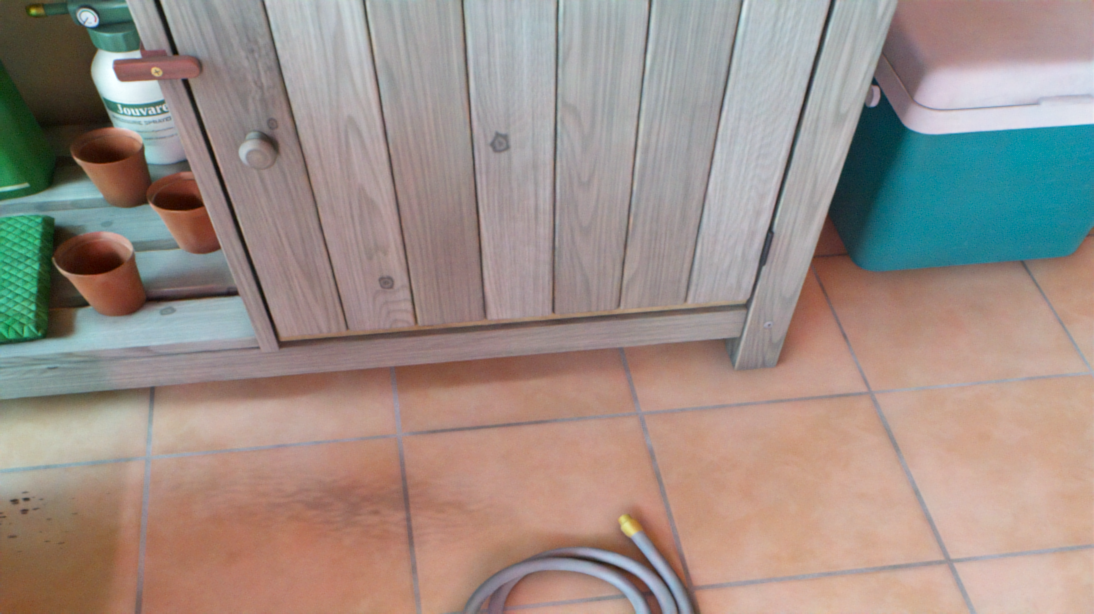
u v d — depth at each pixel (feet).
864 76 3.184
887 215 4.553
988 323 4.693
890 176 4.386
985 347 4.606
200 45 2.797
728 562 3.923
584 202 3.495
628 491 4.106
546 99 3.103
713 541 3.977
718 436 4.279
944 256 4.832
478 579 3.857
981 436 4.307
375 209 3.398
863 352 4.573
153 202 4.015
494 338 4.107
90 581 3.818
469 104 3.095
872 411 4.375
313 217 3.393
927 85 3.973
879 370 4.512
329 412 4.311
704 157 3.388
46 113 4.698
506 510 4.041
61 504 4.015
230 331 3.938
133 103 4.207
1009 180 4.431
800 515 4.056
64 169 4.479
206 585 3.818
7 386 3.974
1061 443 4.294
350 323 3.881
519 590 3.833
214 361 4.005
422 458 4.181
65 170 4.475
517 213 3.499
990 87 3.964
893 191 4.433
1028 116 4.112
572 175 3.382
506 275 3.762
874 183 4.522
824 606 3.820
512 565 3.765
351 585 3.831
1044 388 4.470
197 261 4.159
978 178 4.395
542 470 4.158
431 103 3.061
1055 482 4.176
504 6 2.815
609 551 3.874
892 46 4.167
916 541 3.996
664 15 2.904
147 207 4.345
